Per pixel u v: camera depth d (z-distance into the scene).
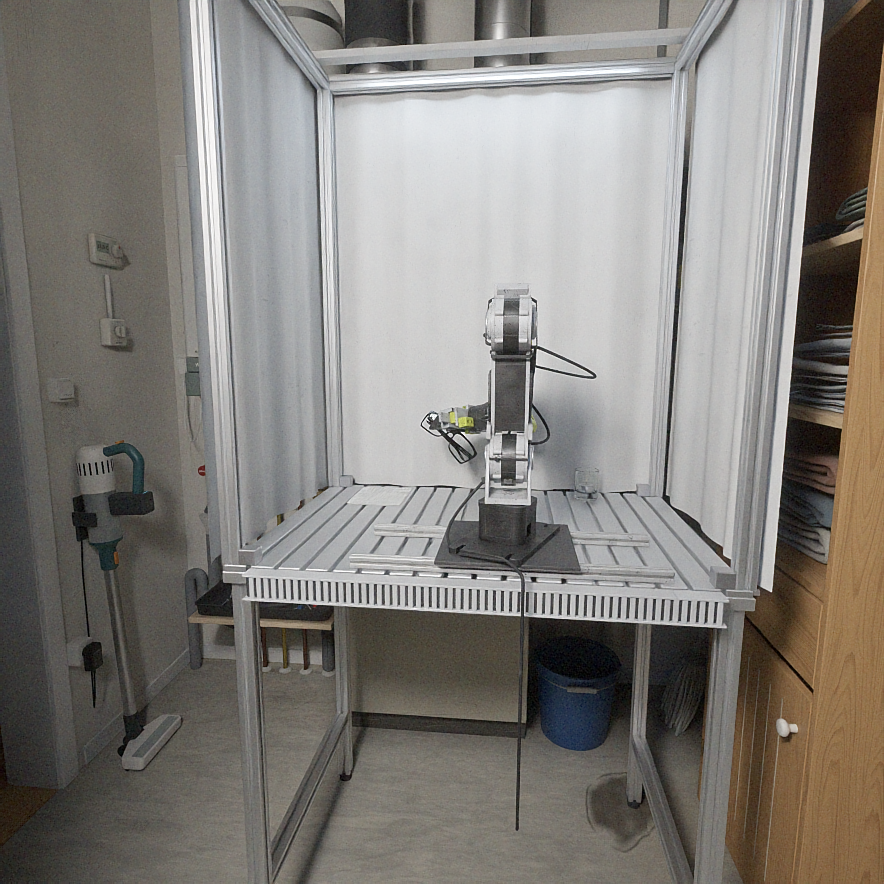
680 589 0.890
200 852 1.420
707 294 1.198
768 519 0.875
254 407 1.104
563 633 2.148
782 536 1.272
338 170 1.462
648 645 1.483
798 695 1.070
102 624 1.785
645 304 1.425
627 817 1.527
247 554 0.974
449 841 1.453
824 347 1.090
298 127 1.303
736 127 1.028
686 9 1.799
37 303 1.514
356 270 1.490
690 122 1.846
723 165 1.116
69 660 1.632
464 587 0.901
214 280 0.915
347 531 1.162
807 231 1.223
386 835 1.470
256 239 1.137
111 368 1.805
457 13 1.869
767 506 0.875
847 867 1.045
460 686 1.768
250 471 1.092
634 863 1.392
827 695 1.001
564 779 1.663
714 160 1.174
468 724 1.850
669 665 2.124
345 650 1.592
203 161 0.882
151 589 2.033
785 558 1.162
